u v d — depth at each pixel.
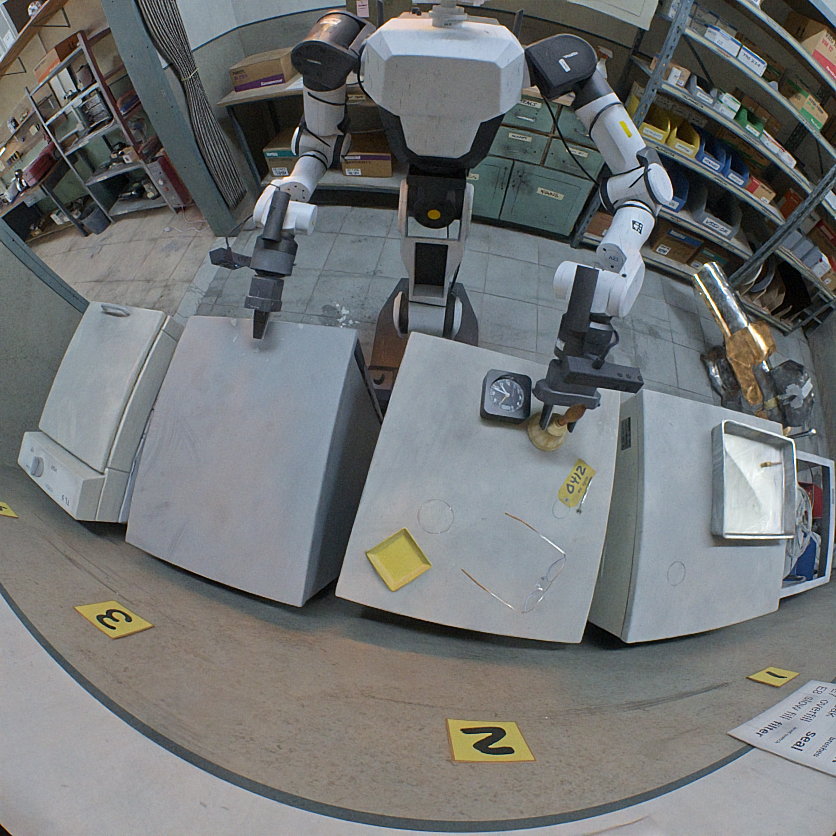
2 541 0.254
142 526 0.558
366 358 1.610
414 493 0.606
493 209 1.753
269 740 0.224
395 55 0.343
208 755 0.163
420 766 0.235
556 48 0.327
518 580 0.560
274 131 1.736
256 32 0.982
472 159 0.557
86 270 1.849
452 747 0.273
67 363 0.645
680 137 1.095
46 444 0.555
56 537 0.435
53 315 0.767
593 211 1.575
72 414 0.601
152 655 0.284
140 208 1.871
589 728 0.307
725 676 0.362
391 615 0.792
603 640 0.710
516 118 1.179
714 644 0.556
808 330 1.776
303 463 0.614
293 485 0.601
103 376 0.634
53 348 0.801
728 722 0.210
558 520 0.594
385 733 0.292
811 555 0.981
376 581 0.556
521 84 0.396
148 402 0.708
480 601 0.548
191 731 0.186
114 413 0.606
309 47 0.339
